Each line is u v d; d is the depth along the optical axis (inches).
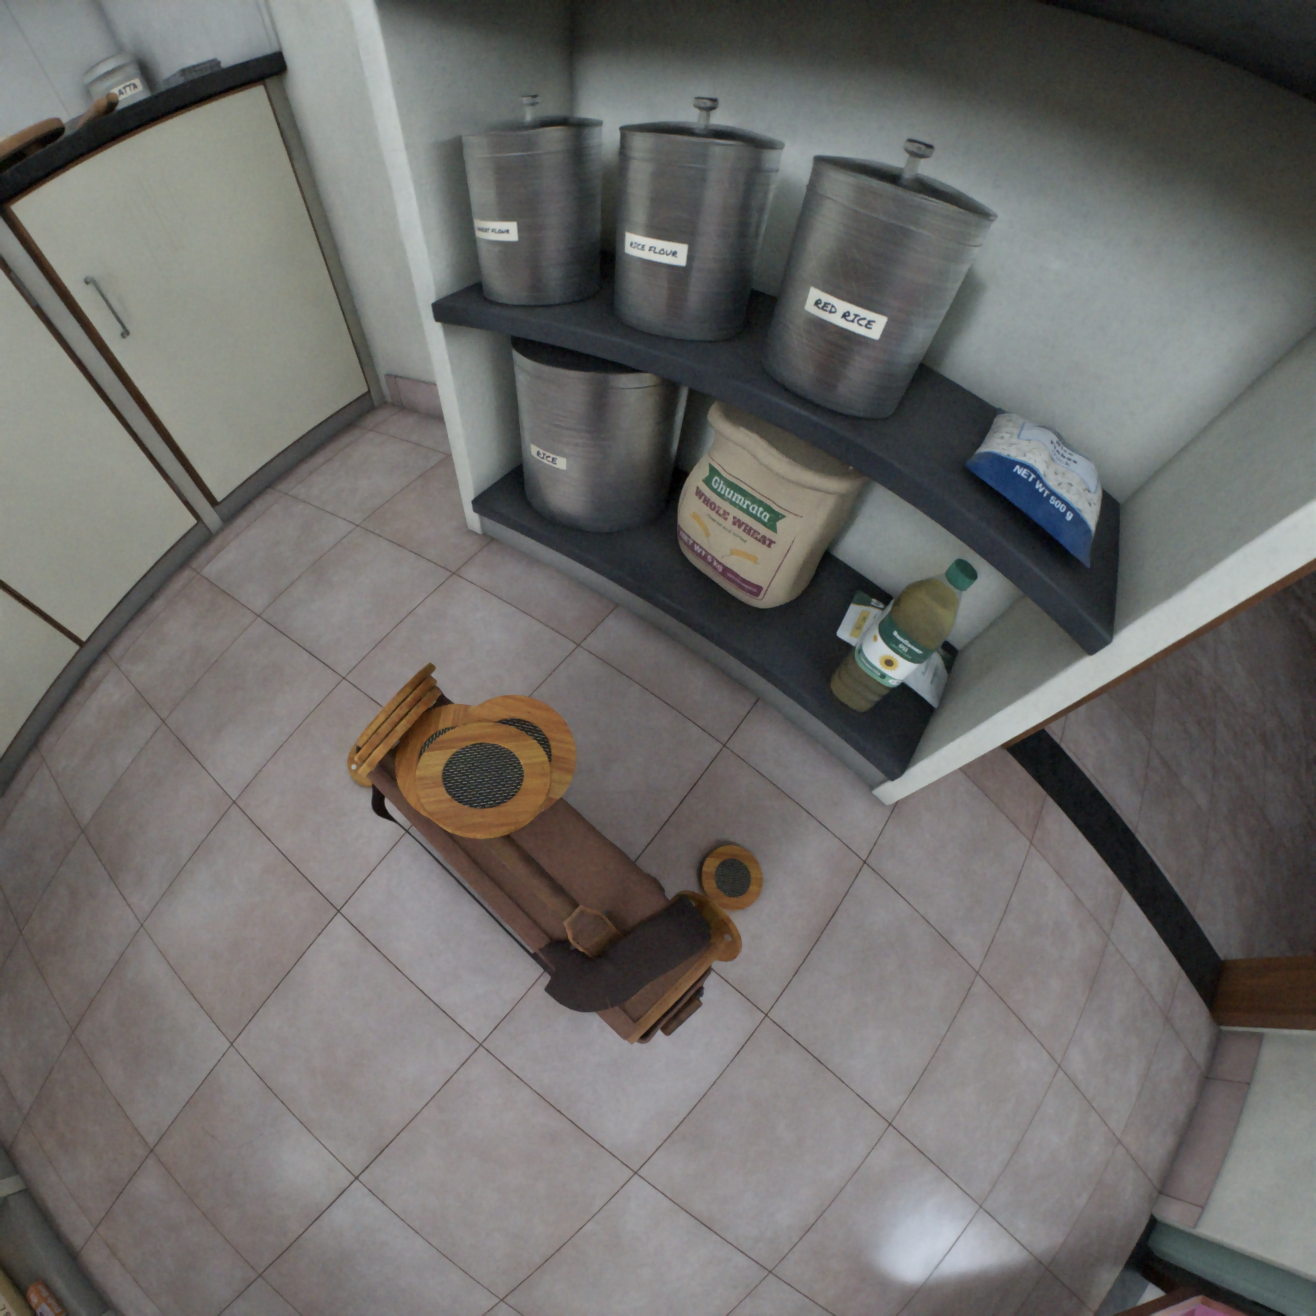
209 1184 27.01
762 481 18.66
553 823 16.41
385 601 34.01
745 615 26.36
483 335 19.89
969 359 10.97
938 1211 21.26
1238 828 20.83
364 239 22.03
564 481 25.30
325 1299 24.73
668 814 28.52
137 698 35.57
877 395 10.75
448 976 28.13
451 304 16.02
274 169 15.13
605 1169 24.97
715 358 13.19
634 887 15.59
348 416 39.48
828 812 27.37
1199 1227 12.80
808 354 10.64
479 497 30.51
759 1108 24.59
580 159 8.64
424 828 17.12
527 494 29.36
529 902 16.23
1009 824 25.43
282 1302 24.87
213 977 29.76
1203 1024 18.92
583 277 13.93
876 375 10.00
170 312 19.98
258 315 24.59
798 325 10.01
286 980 29.16
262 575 36.46
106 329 17.89
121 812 33.38
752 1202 23.45
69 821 34.09
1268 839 19.69
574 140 7.88
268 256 20.80
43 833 34.35
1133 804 23.75
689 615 26.80
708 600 26.81
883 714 24.20
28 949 32.32
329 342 30.71
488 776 13.77
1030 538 10.25
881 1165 22.68
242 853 31.21
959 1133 22.16
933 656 23.08
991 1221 20.25
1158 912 21.78
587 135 7.77
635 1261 23.55
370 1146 26.62
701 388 13.95
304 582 35.56
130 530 31.44
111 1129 28.46
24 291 12.35
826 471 16.47
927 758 21.42
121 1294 25.67
